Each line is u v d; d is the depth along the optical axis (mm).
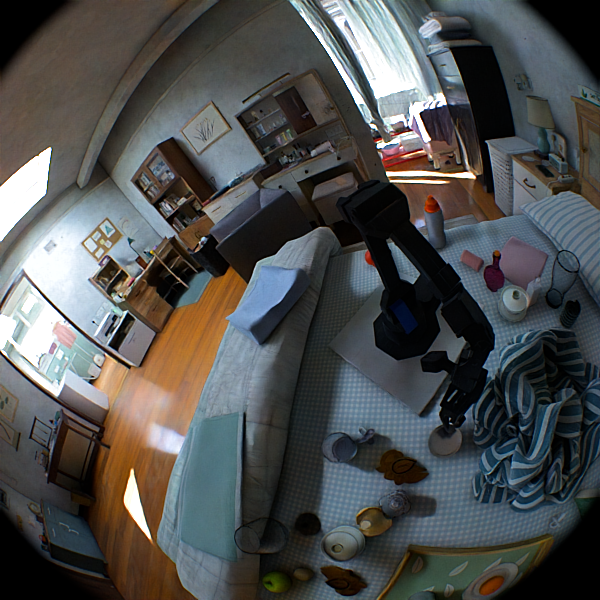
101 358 3856
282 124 1980
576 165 389
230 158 2400
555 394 229
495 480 217
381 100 1997
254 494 411
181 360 2172
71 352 3409
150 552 648
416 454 401
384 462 421
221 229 2066
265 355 693
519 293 414
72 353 3427
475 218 1369
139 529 843
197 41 1238
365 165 2023
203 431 597
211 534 320
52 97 497
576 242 306
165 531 401
